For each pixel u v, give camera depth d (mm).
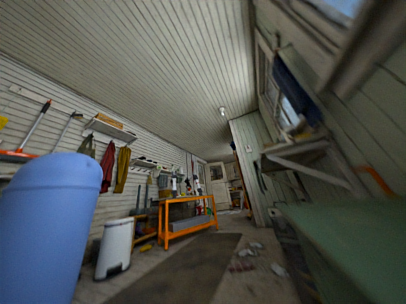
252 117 2297
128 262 1063
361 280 77
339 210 264
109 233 1033
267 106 1631
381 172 422
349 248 113
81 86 1532
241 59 1404
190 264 957
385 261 90
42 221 646
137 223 1696
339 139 562
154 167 2308
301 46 590
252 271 774
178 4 965
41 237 626
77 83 1489
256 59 1373
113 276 920
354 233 143
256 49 1263
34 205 649
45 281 598
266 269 775
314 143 638
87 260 1259
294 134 805
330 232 155
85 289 821
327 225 182
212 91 1797
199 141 3352
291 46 700
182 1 953
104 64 1320
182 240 1590
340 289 181
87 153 1433
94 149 1509
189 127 2648
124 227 1097
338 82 457
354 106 442
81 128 1542
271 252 978
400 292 65
